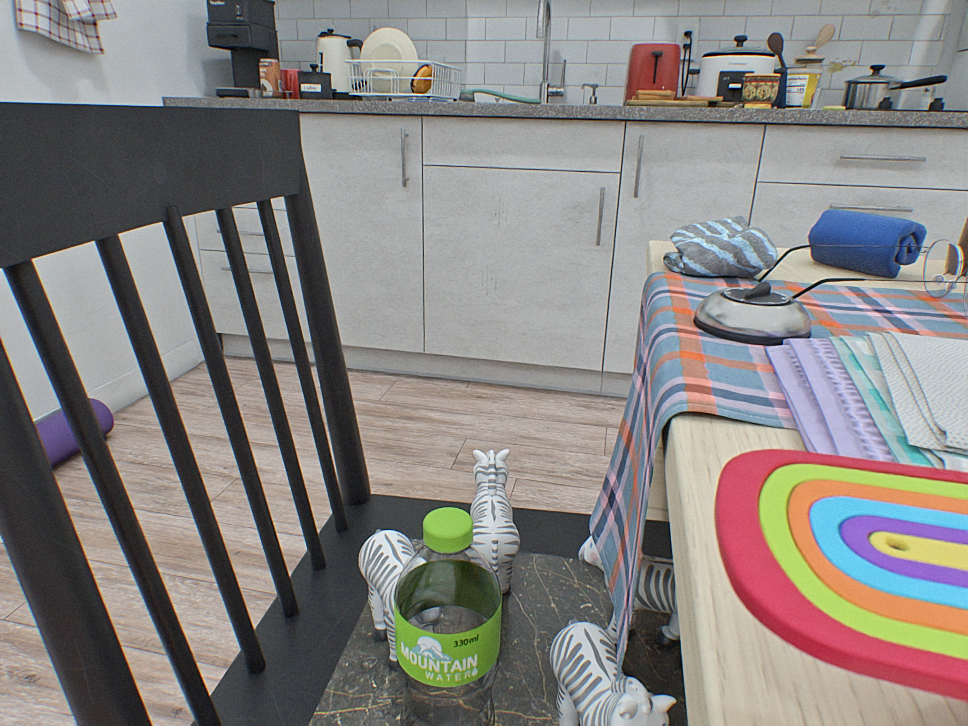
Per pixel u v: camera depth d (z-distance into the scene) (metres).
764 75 1.679
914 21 2.048
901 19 2.053
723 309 0.424
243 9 2.016
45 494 0.319
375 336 2.189
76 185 0.360
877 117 1.625
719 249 0.567
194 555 1.332
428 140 1.924
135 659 1.078
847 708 0.159
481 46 2.352
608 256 1.925
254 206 2.122
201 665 1.069
